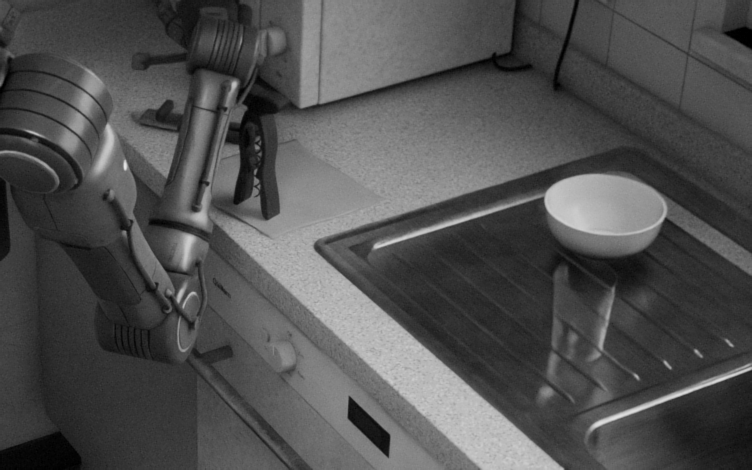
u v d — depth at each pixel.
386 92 2.727
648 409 2.122
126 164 1.899
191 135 2.235
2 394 3.369
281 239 2.417
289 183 2.527
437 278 2.344
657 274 2.339
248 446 2.631
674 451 2.177
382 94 2.722
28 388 3.389
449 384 2.161
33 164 1.787
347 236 2.413
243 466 2.666
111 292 2.086
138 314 2.128
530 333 2.245
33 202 1.880
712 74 2.461
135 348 2.188
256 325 2.488
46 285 3.207
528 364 2.191
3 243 1.999
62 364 3.250
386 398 2.181
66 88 1.789
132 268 2.034
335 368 2.325
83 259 2.010
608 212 2.415
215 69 2.249
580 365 2.191
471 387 2.155
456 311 2.285
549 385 2.161
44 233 1.929
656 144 2.576
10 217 3.178
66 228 1.905
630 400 2.125
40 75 1.792
